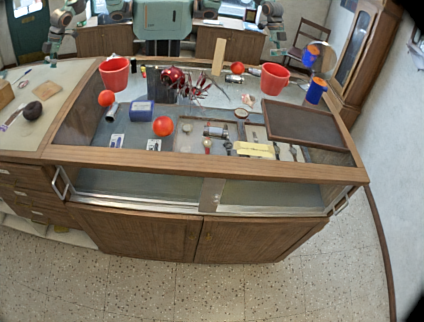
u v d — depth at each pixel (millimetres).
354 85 1665
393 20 1061
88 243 1204
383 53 1341
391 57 1284
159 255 1138
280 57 2833
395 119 1354
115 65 746
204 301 1164
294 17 2336
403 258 1096
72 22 2350
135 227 860
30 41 2451
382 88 1484
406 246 1098
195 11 1041
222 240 938
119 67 753
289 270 1306
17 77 827
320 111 774
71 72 836
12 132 601
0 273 1003
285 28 2481
